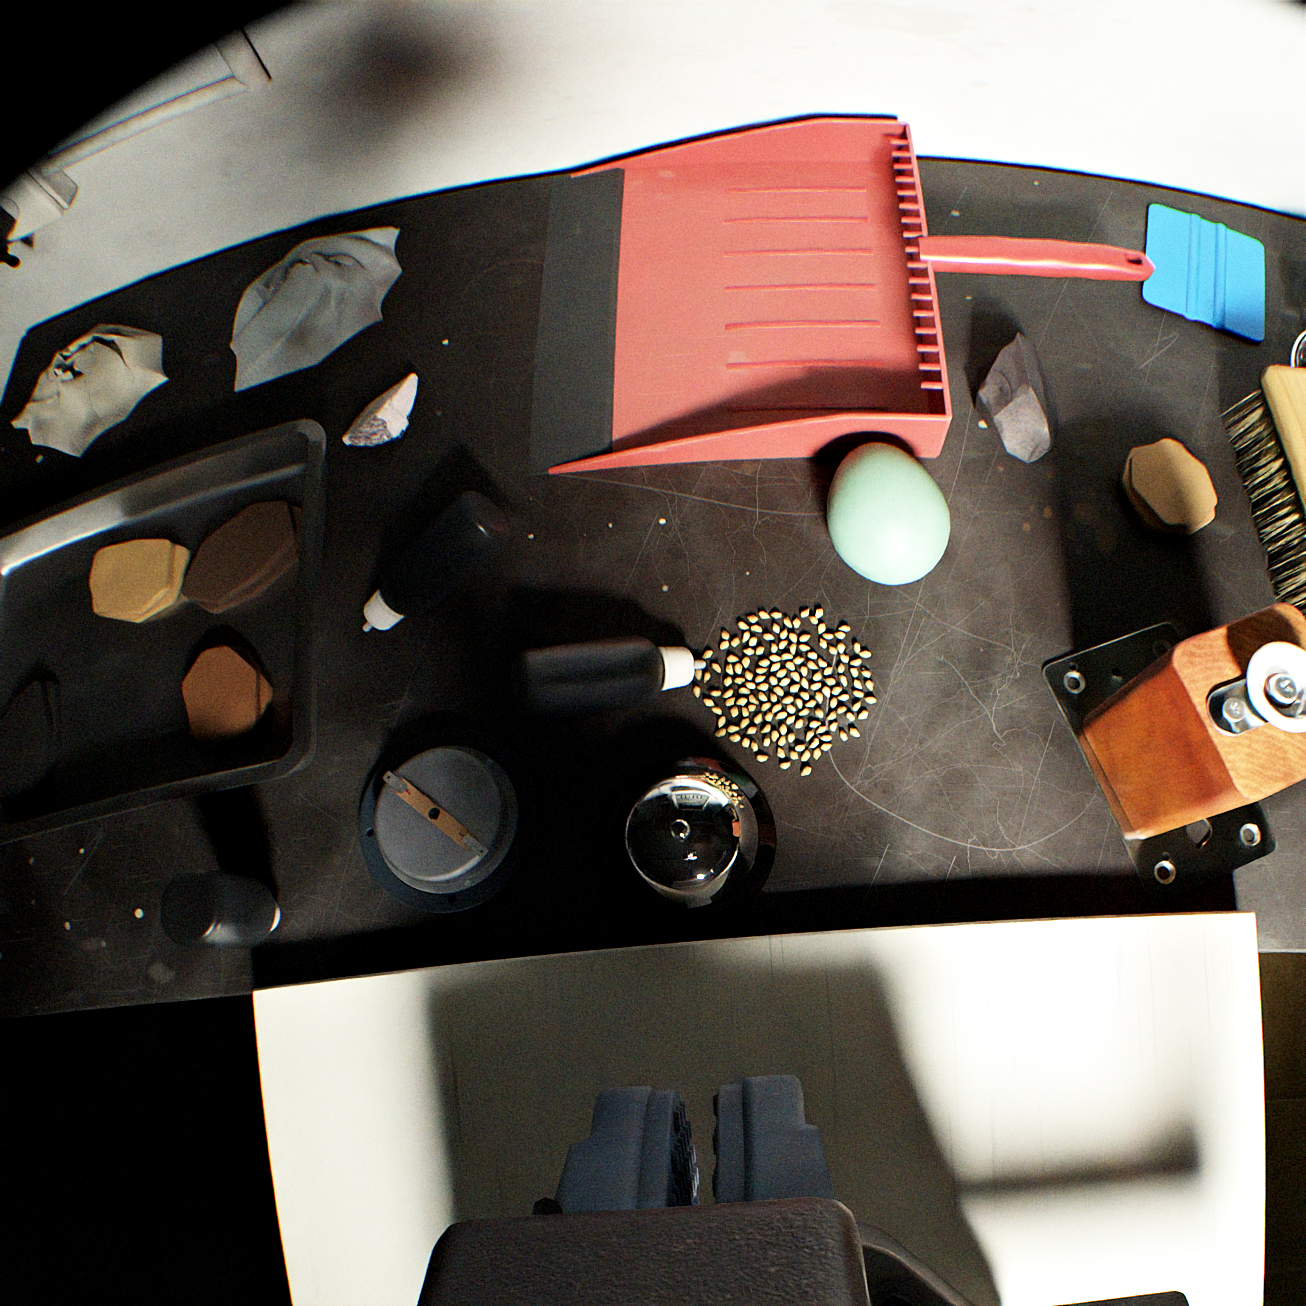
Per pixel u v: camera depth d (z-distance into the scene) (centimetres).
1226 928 51.9
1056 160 49.1
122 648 50.9
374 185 47.0
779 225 49.1
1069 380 50.9
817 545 51.9
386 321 49.5
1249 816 53.4
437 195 49.9
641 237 48.9
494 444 50.8
